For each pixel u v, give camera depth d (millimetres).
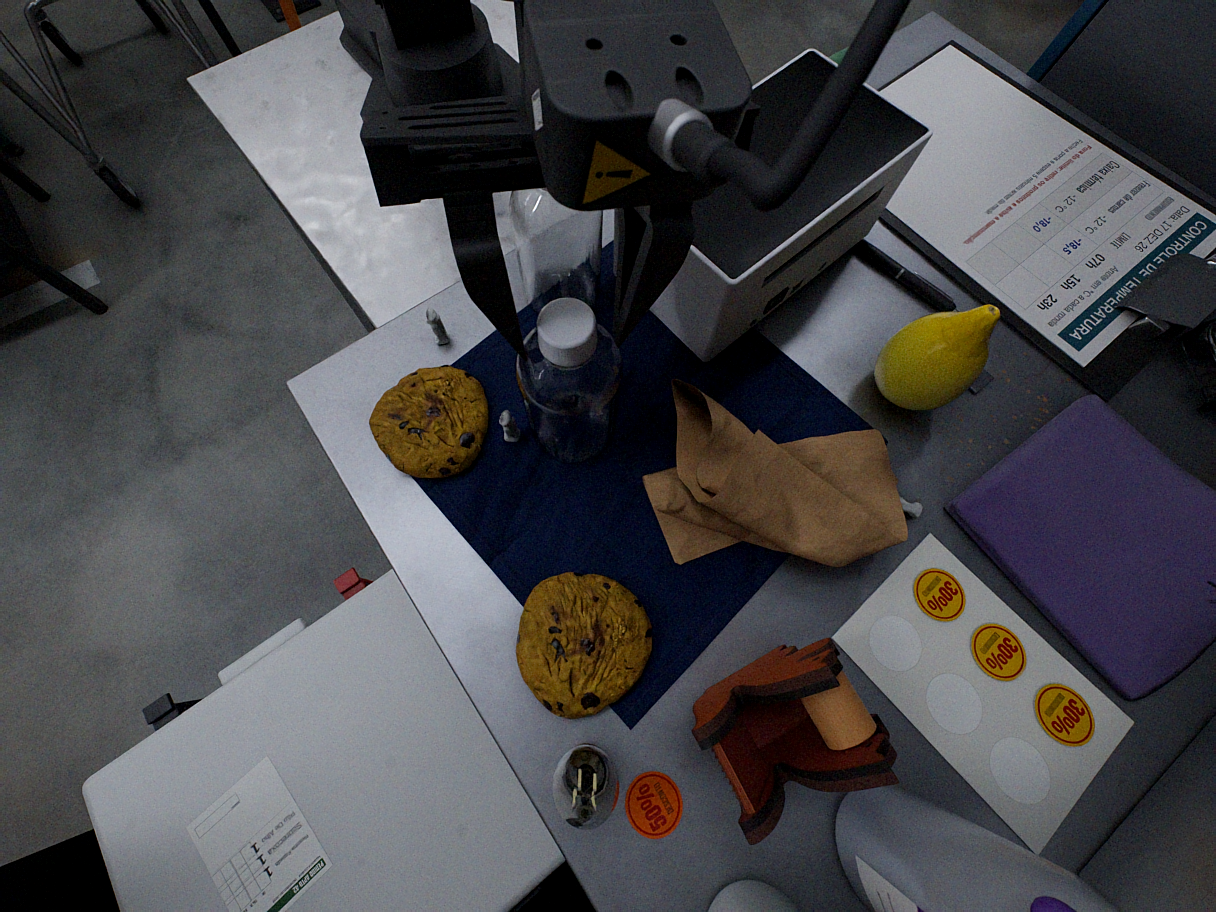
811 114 82
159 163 1513
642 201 130
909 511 354
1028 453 366
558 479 367
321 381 393
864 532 313
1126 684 323
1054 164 470
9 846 953
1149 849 281
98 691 1039
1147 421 390
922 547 354
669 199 131
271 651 687
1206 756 304
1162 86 478
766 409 387
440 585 343
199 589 1107
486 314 236
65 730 1015
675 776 307
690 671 327
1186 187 467
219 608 1094
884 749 238
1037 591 340
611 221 448
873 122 347
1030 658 331
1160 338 410
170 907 582
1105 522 352
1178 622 331
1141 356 405
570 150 114
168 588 1107
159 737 638
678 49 117
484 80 581
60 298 1351
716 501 308
